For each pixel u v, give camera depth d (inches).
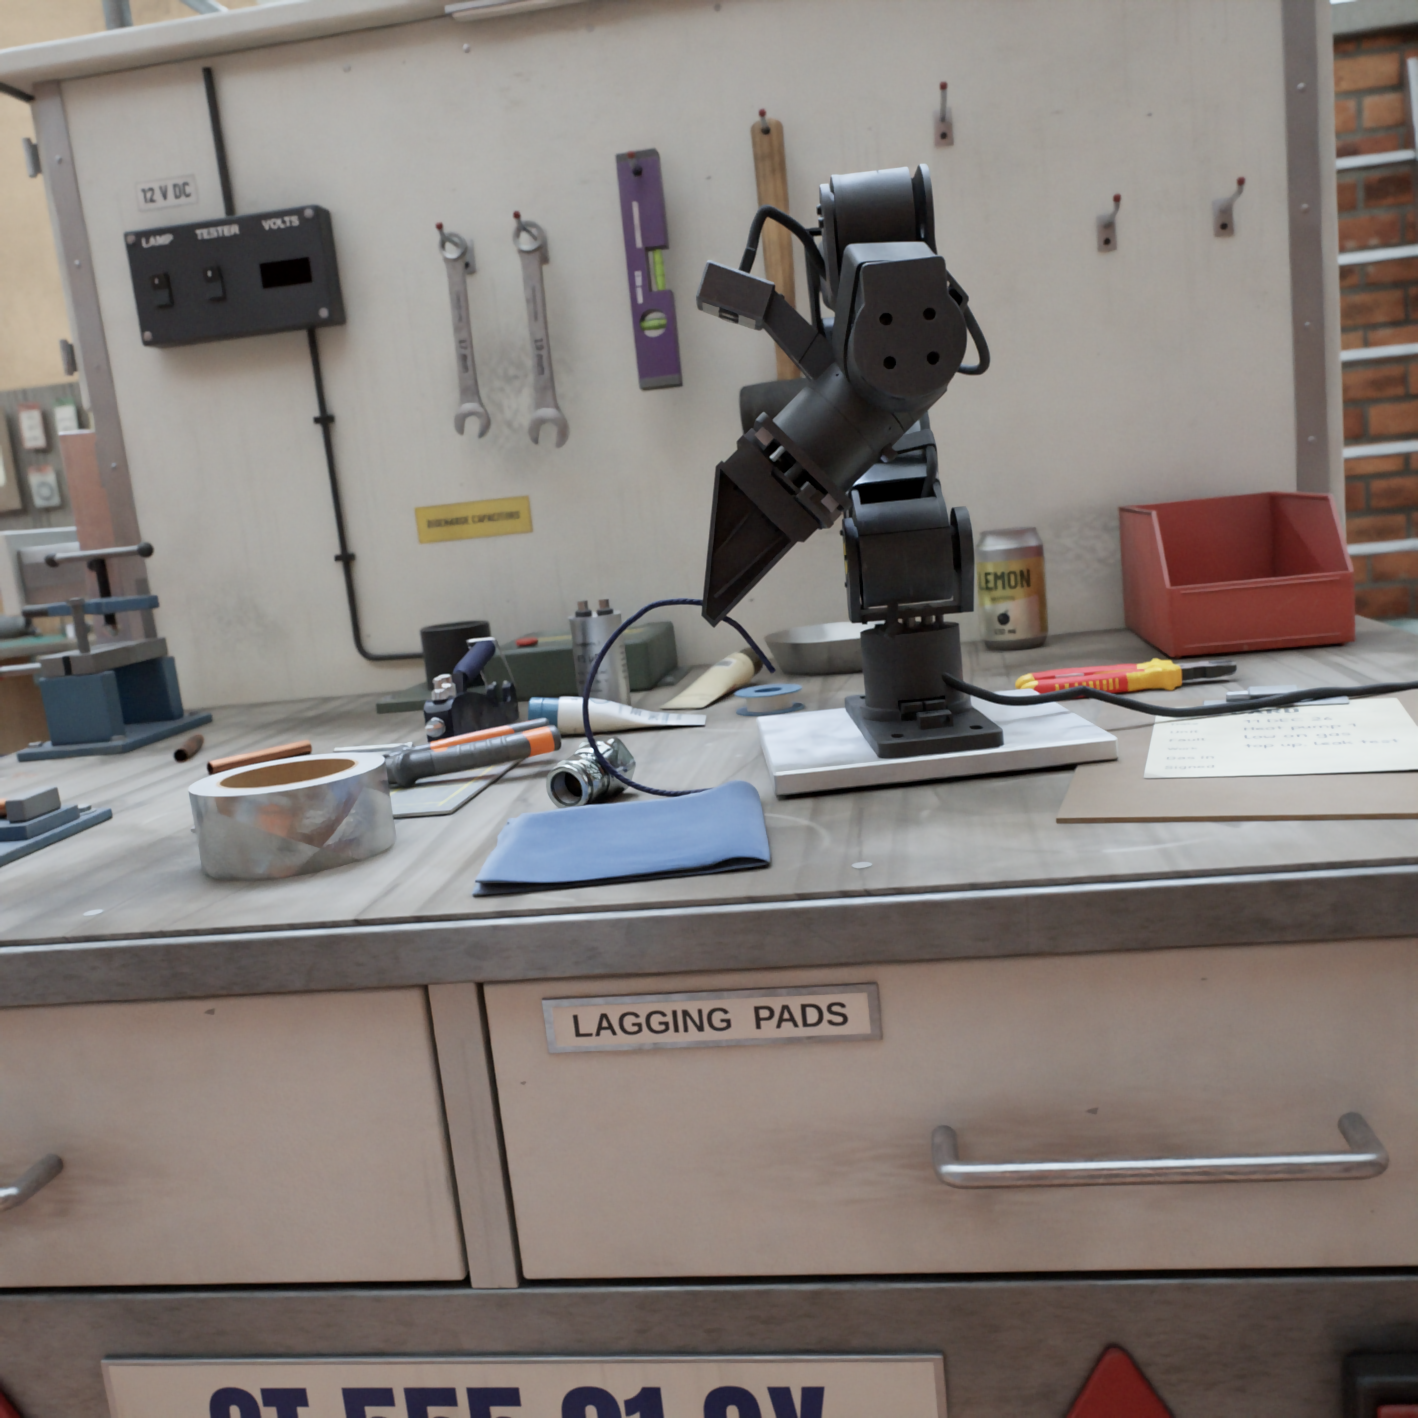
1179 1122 24.35
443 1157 26.63
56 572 63.38
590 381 56.65
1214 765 29.77
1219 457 53.64
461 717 42.06
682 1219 26.12
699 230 54.90
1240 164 51.60
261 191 57.16
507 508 58.13
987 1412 25.85
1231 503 53.19
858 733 35.00
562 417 55.00
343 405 58.35
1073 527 54.93
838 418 30.92
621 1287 26.58
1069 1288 25.15
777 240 52.46
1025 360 54.02
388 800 31.31
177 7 161.04
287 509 59.56
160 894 29.03
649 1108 25.79
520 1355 27.03
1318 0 50.70
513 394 57.21
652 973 25.36
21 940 26.80
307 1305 27.59
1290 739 31.47
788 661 51.46
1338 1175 22.43
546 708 43.07
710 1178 25.87
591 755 33.07
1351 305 148.72
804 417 31.15
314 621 60.34
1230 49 50.93
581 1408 26.92
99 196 58.20
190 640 61.35
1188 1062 24.12
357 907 26.41
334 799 29.58
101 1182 27.85
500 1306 26.95
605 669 46.22
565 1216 26.47
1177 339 53.07
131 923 27.00
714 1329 26.37
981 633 52.88
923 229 31.99
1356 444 151.44
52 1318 28.55
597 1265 26.56
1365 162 142.38
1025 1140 24.83
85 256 58.65
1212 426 53.47
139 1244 27.99
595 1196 26.29
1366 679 38.61
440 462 58.20
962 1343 25.67
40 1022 27.36
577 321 56.27
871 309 28.01
